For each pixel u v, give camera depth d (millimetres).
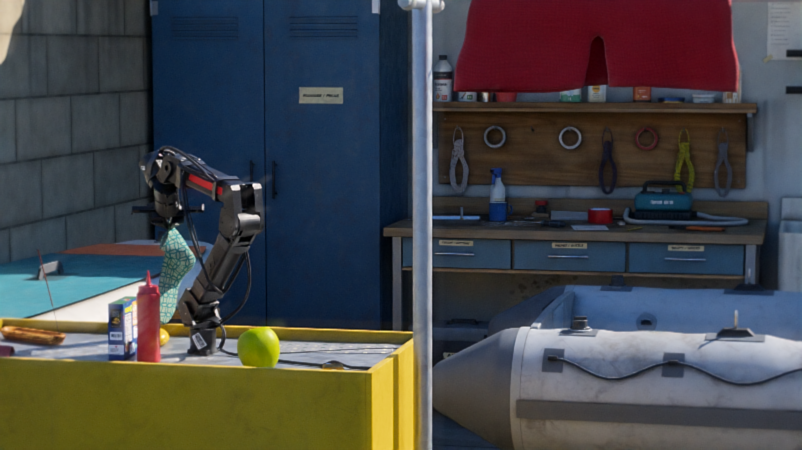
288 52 7946
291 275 8039
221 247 4065
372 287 7960
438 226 7800
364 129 7902
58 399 3938
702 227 7620
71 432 3938
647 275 7582
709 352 5237
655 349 5275
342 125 7922
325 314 8021
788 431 5137
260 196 4054
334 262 7989
